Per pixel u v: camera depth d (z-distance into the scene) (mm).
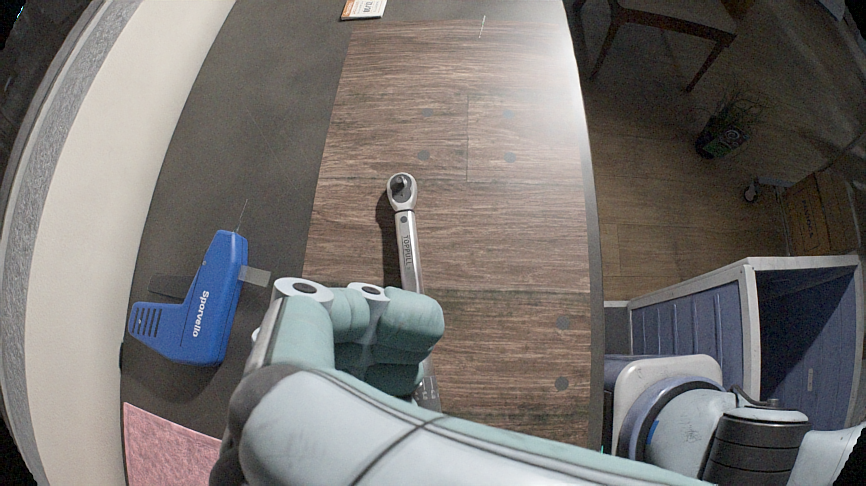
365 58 356
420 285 265
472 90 333
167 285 276
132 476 234
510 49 347
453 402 252
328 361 64
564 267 276
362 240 295
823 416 447
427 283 281
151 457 242
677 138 1287
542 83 331
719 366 473
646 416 419
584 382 248
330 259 292
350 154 321
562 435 238
